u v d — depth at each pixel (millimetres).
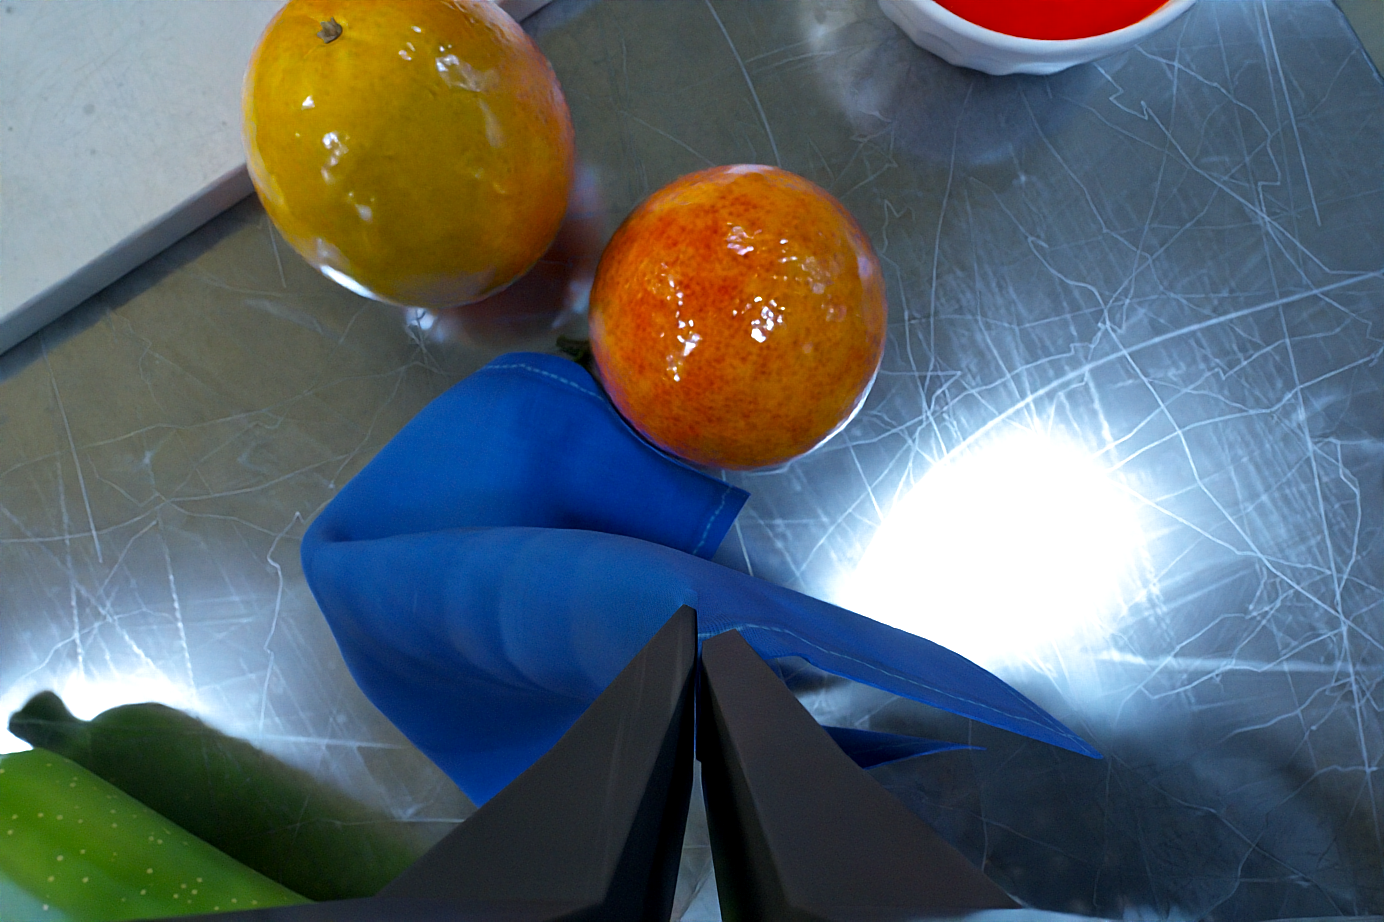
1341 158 265
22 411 272
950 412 266
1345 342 265
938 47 245
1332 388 264
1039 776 264
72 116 258
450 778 268
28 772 241
